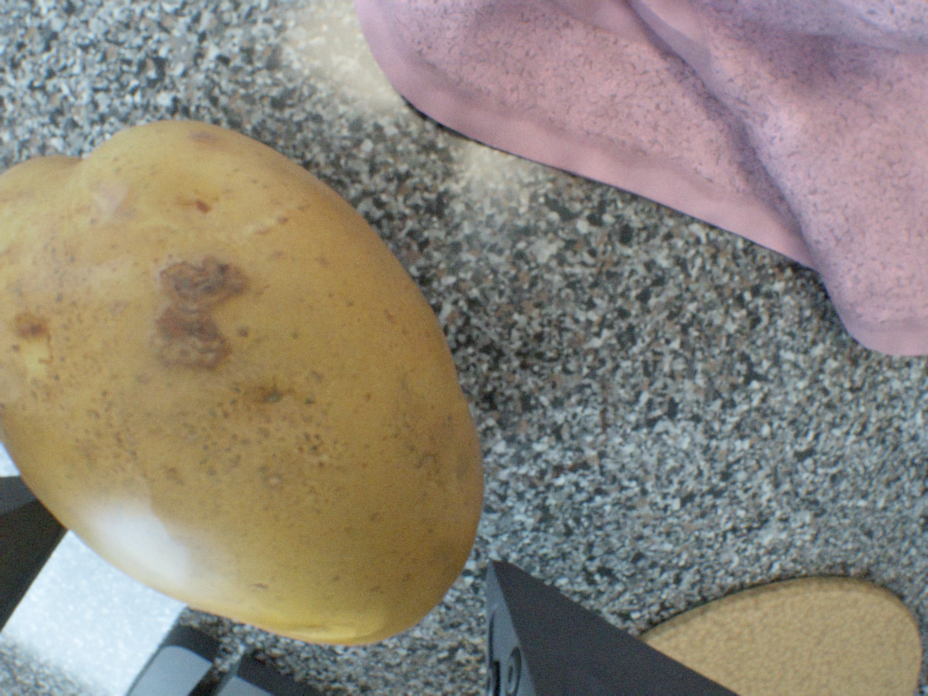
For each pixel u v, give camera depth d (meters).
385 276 0.093
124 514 0.071
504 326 0.143
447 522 0.095
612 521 0.162
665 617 0.175
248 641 0.173
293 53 0.122
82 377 0.068
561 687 0.069
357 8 0.103
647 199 0.135
